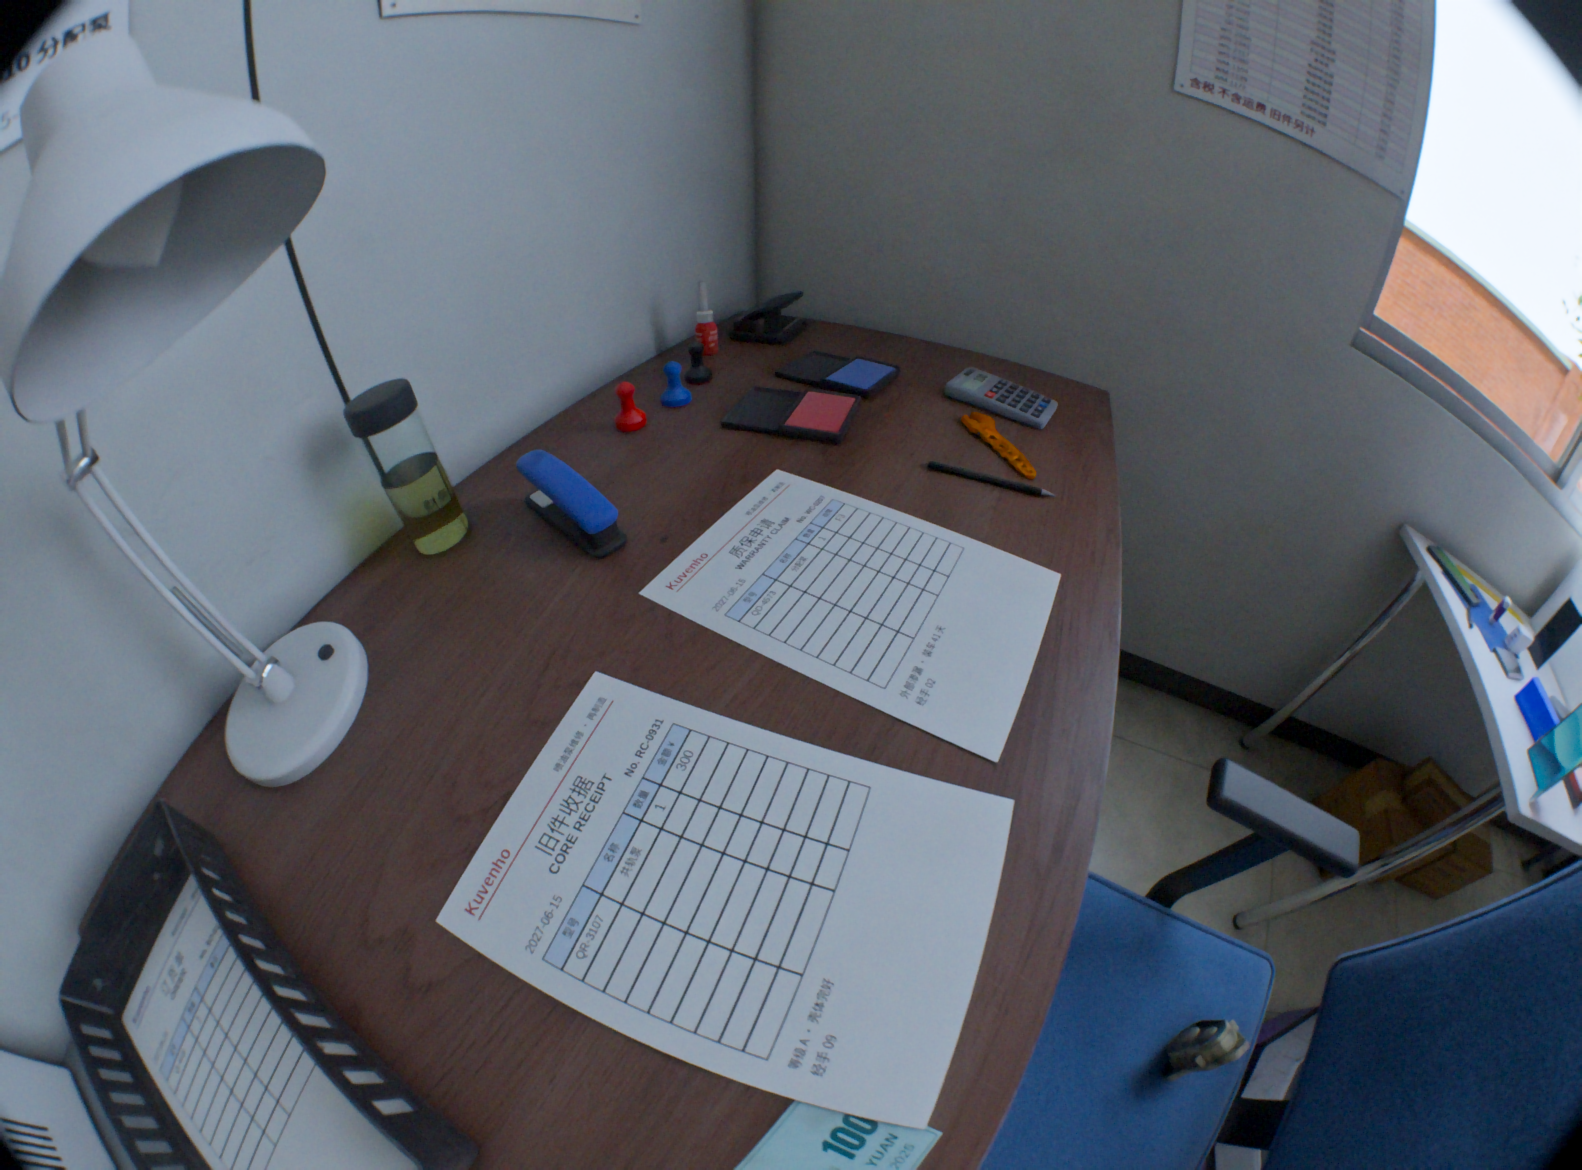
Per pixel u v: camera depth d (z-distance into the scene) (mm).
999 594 420
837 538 464
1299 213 391
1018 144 555
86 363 64
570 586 426
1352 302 425
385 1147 125
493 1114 164
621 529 475
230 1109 96
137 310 80
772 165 740
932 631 394
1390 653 732
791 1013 219
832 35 507
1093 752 321
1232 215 464
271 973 159
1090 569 444
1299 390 583
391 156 276
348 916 228
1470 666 353
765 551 452
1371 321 465
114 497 161
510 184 408
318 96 174
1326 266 419
